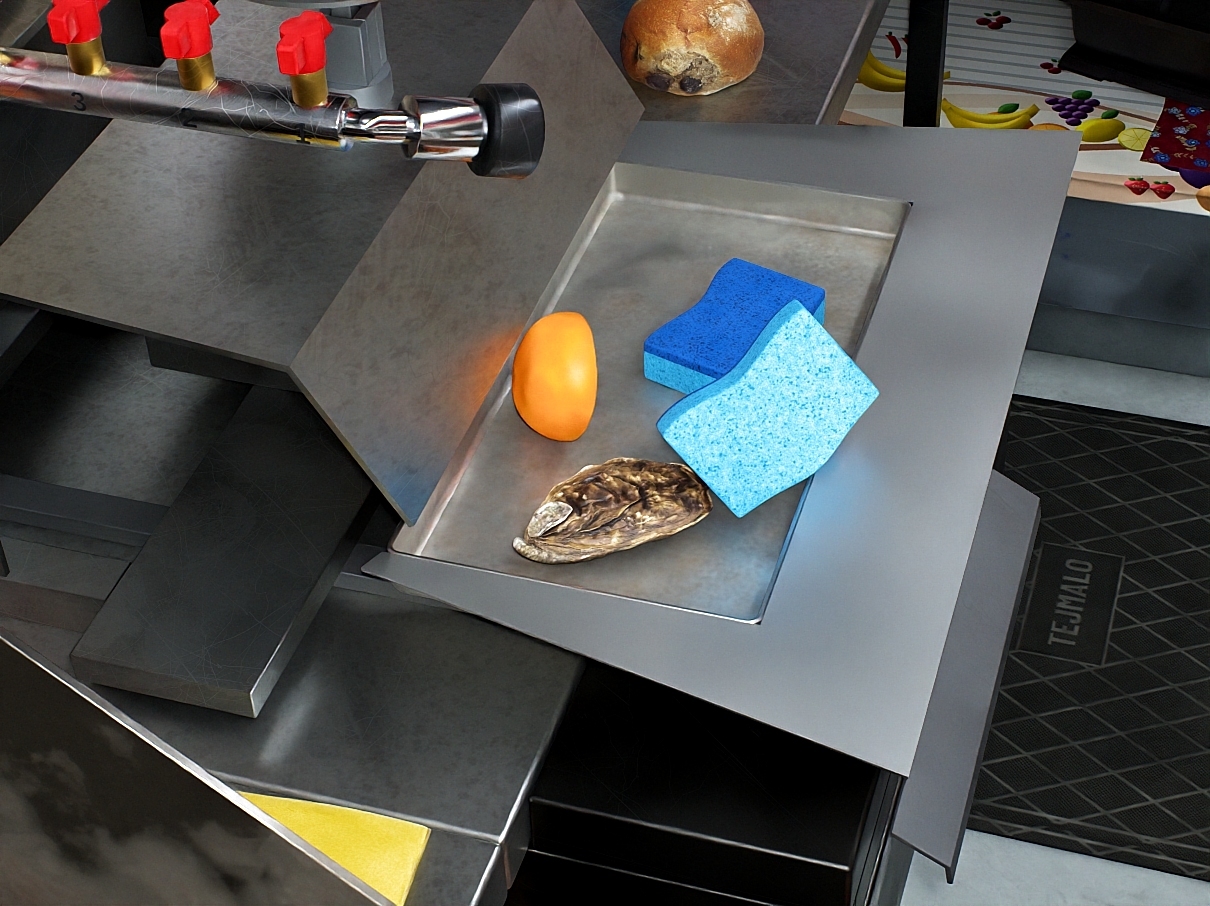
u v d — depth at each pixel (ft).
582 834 3.437
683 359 4.033
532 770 3.467
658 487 3.770
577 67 4.315
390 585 3.752
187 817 2.117
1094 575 7.556
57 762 2.125
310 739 3.532
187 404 4.199
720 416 3.696
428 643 3.687
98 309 3.476
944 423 3.821
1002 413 3.816
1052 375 8.418
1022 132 4.500
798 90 4.985
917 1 7.059
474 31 4.154
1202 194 7.561
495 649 3.670
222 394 4.219
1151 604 7.439
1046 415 8.217
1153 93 8.023
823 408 3.715
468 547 3.792
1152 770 6.882
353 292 3.574
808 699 3.339
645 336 4.228
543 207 4.091
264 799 3.408
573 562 3.688
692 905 3.468
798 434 3.722
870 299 4.292
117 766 2.098
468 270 3.847
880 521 3.646
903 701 3.316
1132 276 7.918
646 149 4.554
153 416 4.175
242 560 3.716
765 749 3.481
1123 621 7.383
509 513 3.855
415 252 3.737
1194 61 7.888
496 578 3.589
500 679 3.617
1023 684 7.181
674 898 3.471
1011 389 3.864
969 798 3.875
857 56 5.195
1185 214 7.686
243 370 4.056
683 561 3.745
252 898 2.174
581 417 3.873
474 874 3.311
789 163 4.491
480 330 3.831
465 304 3.814
